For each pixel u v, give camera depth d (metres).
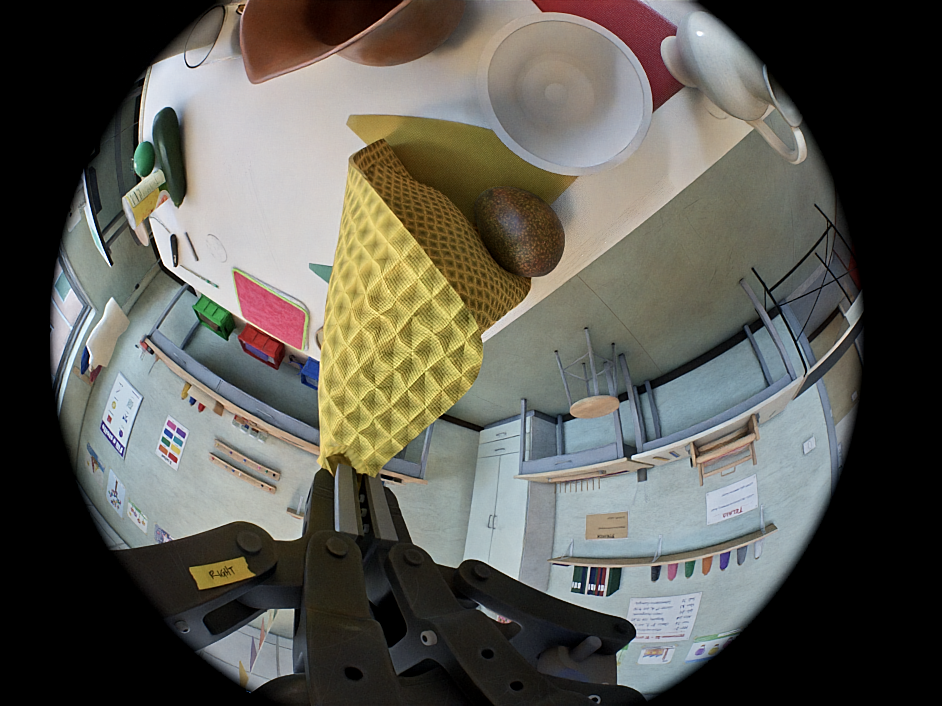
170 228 0.248
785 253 0.459
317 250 0.296
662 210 0.725
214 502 1.047
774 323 0.738
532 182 0.198
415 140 0.180
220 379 1.188
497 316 0.191
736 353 1.048
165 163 0.110
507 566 1.526
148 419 0.869
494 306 0.178
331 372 0.078
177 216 0.229
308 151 0.186
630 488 1.436
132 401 0.764
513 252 0.185
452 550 2.032
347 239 0.084
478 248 0.185
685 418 1.301
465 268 0.159
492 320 0.183
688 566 0.572
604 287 1.122
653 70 0.073
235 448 1.420
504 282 0.196
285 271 0.334
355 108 0.153
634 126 0.104
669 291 1.026
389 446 0.077
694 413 1.245
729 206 0.543
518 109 0.129
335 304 0.081
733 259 0.719
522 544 1.571
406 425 0.078
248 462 1.436
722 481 0.787
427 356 0.077
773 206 0.360
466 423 2.954
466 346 0.078
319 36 0.056
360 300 0.077
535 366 1.780
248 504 1.255
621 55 0.062
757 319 0.902
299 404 1.983
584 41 0.066
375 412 0.077
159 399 1.036
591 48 0.070
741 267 0.722
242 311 0.443
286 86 0.119
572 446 2.175
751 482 0.559
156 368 1.098
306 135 0.170
